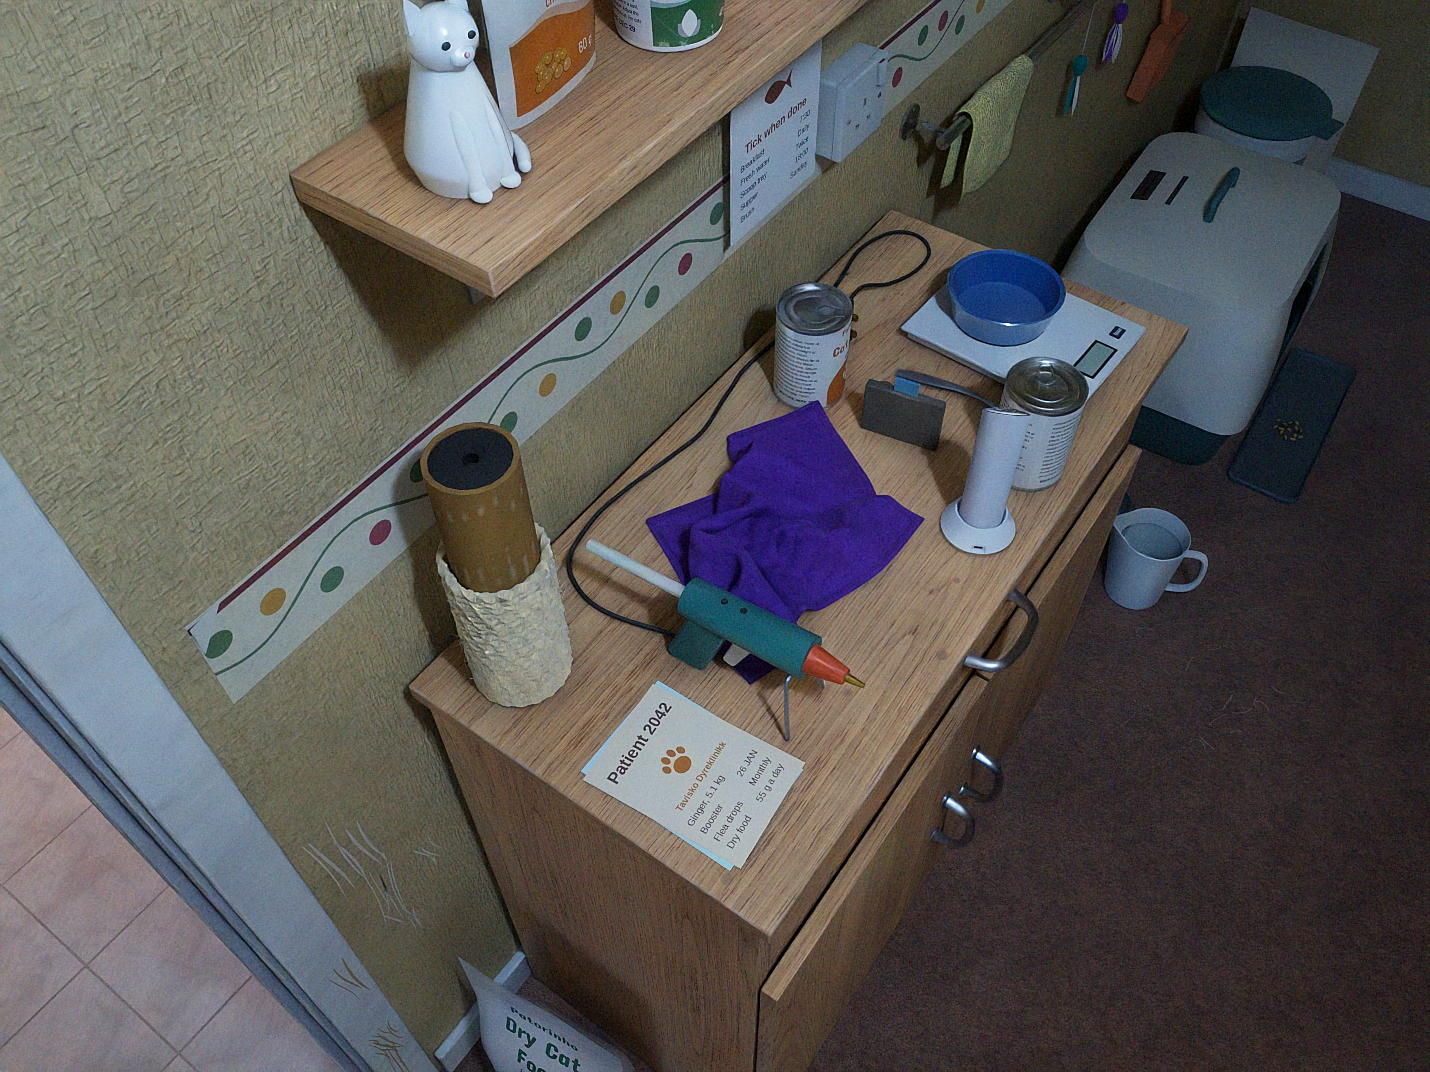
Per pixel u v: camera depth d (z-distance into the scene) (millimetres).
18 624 665
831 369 1181
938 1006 1604
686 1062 1405
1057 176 2052
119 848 1759
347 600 928
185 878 966
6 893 1717
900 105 1371
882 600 1071
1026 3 1555
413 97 642
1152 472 2202
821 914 1077
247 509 793
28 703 750
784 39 780
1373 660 1940
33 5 535
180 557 762
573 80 742
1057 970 1632
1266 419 2280
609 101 736
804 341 1148
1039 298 1287
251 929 1018
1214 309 1952
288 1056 1572
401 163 696
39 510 643
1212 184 2106
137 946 1667
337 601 918
